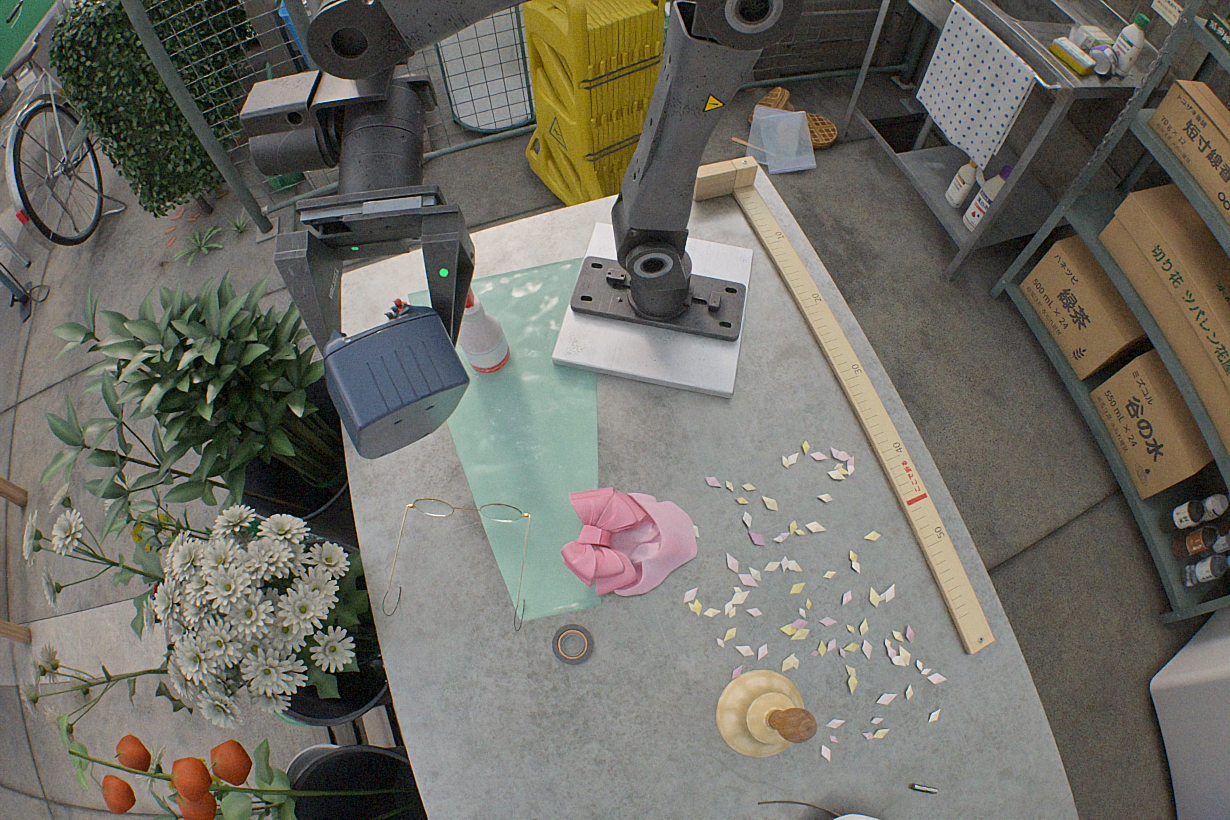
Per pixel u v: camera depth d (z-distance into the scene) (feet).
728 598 1.761
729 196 2.504
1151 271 3.738
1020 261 5.155
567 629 1.692
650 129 1.466
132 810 3.178
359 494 1.890
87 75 3.751
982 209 5.170
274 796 1.692
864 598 1.755
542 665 1.662
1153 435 4.101
